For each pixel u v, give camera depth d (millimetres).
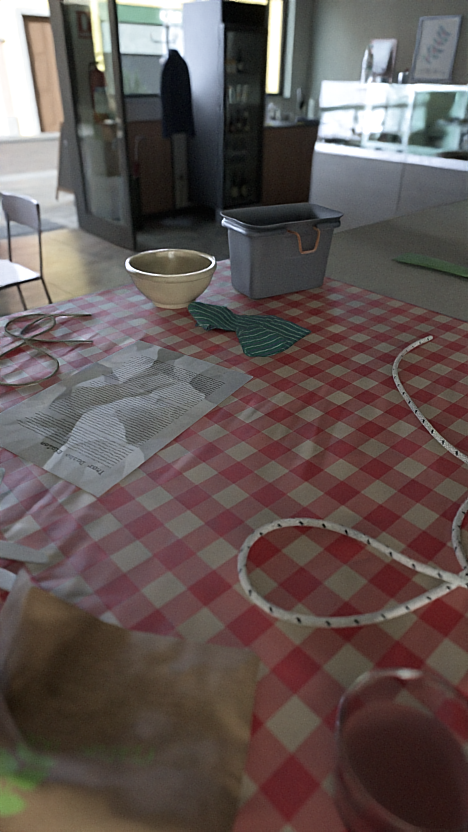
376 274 1114
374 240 1346
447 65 5195
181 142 5616
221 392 689
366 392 695
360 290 1027
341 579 436
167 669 363
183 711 341
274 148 5852
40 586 426
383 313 928
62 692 350
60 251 4714
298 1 5869
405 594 424
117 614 405
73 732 330
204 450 584
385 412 655
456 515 494
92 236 5158
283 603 416
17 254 4624
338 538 475
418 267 1160
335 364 762
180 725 335
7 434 603
